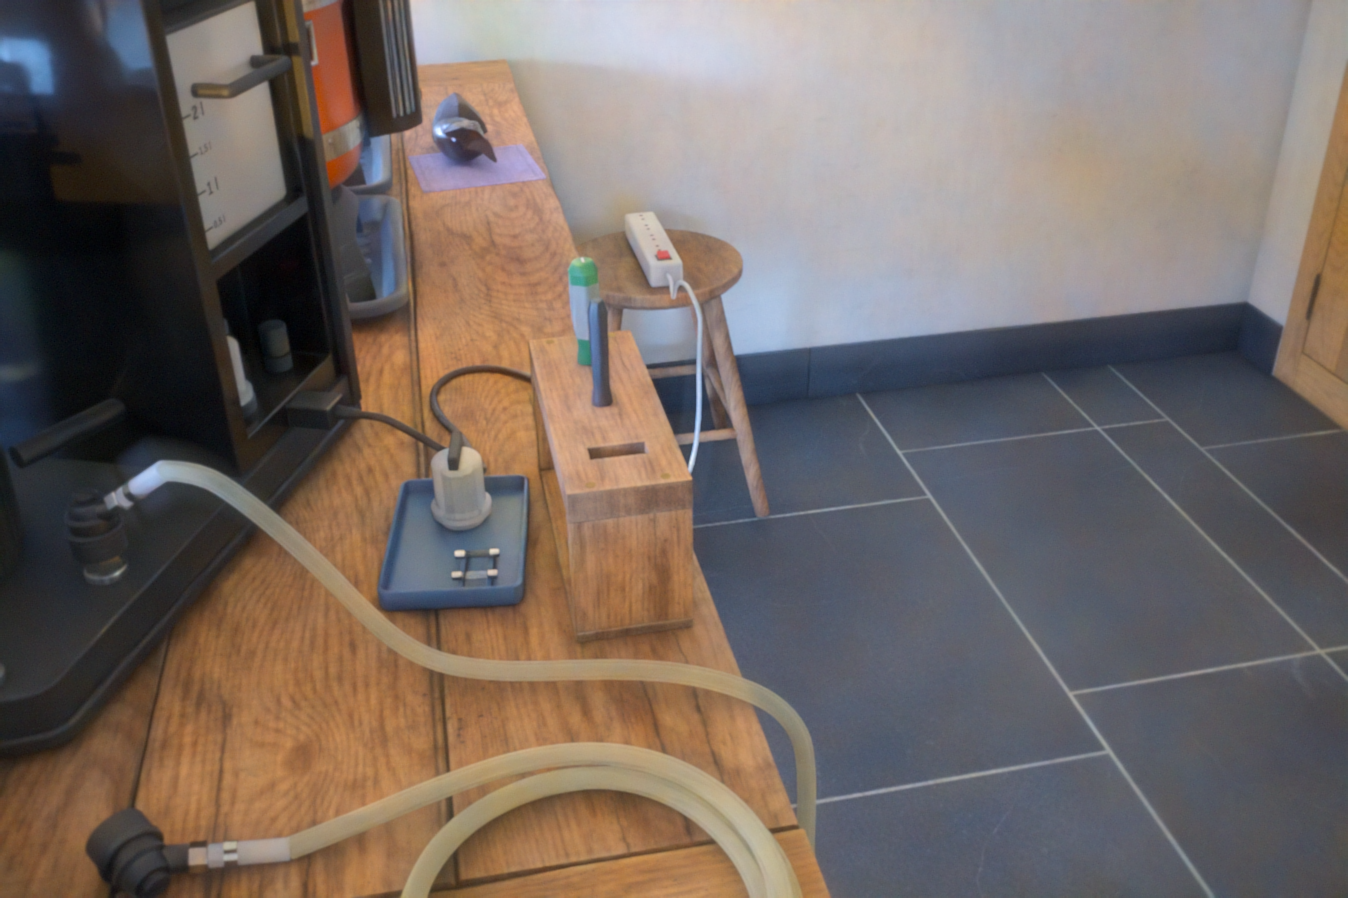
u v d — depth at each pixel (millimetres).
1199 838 1689
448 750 775
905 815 1736
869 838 1702
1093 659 2012
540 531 971
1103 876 1638
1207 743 1844
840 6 2382
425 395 1165
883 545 2294
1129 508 2385
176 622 879
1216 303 2890
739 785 740
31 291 902
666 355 2671
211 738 779
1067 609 2123
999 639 2059
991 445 2594
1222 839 1687
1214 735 1858
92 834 668
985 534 2318
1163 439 2604
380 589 879
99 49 796
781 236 2590
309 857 697
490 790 739
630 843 703
